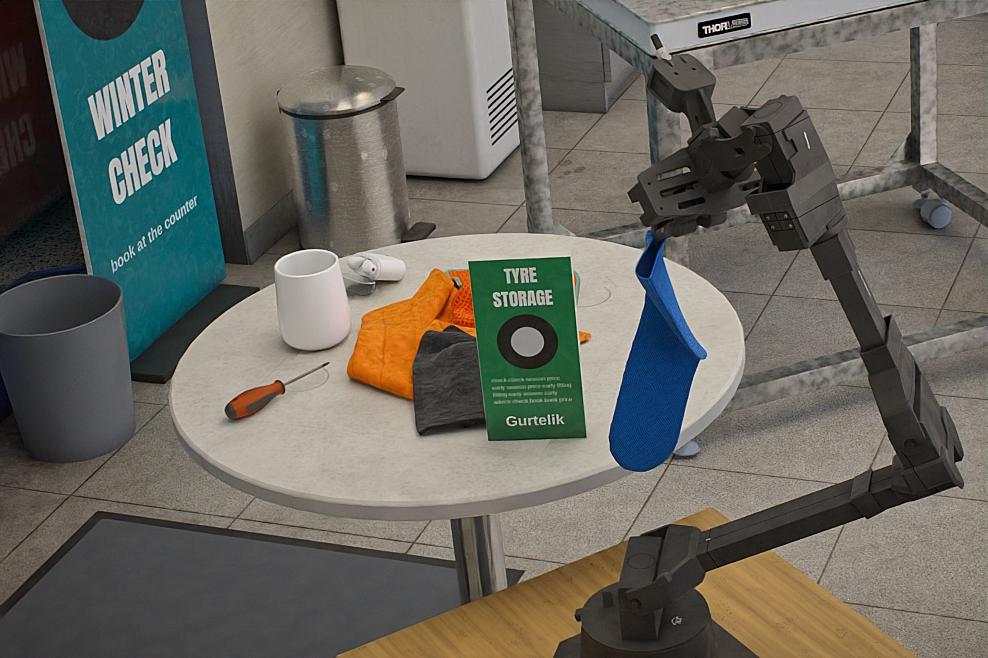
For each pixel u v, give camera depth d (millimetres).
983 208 4132
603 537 3396
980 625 3081
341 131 4304
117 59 3959
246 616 3283
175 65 4153
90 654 3231
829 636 2082
